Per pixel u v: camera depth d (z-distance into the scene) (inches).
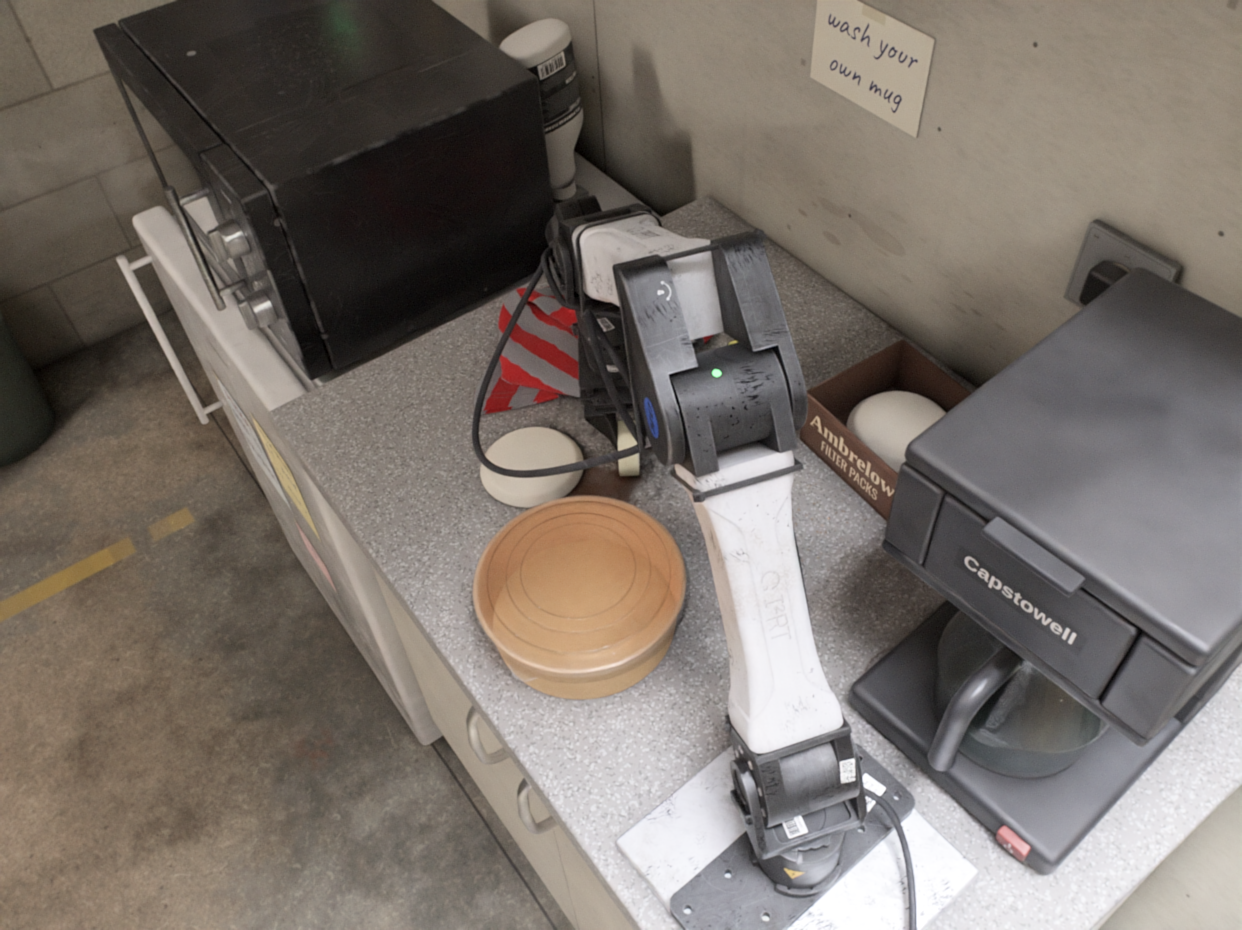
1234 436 24.88
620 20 53.17
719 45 47.66
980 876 31.53
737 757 29.16
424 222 47.21
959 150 39.11
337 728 75.08
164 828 70.93
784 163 47.95
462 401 45.32
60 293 97.73
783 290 49.00
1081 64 33.31
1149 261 34.24
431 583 39.28
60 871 69.38
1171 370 26.36
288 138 43.89
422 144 44.67
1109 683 24.30
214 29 50.29
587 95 59.50
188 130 44.78
